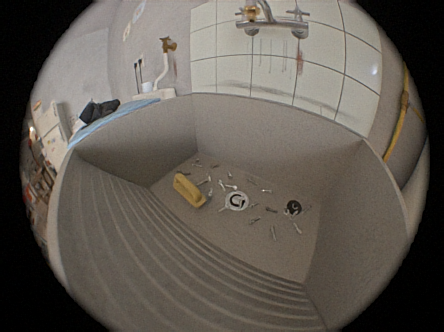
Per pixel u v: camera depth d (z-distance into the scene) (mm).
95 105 256
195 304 66
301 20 101
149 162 401
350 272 55
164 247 155
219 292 102
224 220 344
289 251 247
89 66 761
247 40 248
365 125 171
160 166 453
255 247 272
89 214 86
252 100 340
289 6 96
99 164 227
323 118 251
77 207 70
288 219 326
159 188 433
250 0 66
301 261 213
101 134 213
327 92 216
